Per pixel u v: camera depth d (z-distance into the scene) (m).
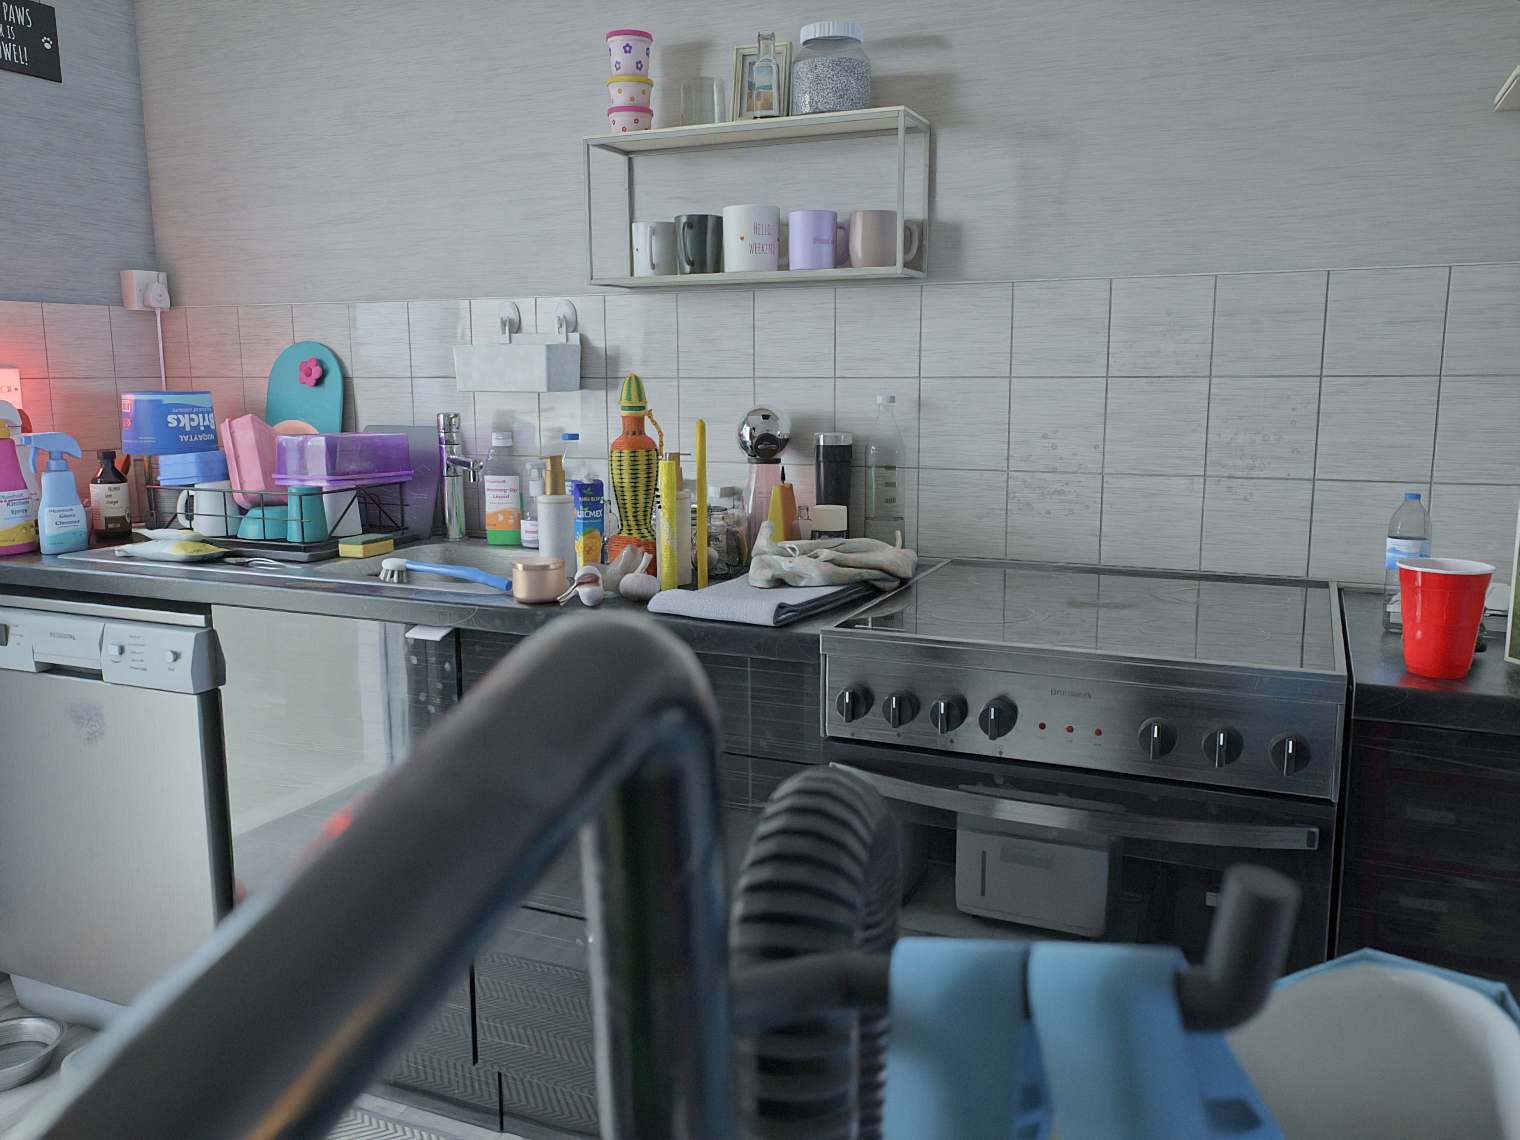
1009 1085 0.236
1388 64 1.756
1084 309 1.965
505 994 1.912
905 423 2.114
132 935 2.203
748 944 0.299
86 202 2.618
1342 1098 0.496
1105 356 1.963
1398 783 1.341
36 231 2.521
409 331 2.515
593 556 1.960
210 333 2.736
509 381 2.280
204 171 2.684
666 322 2.272
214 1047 0.128
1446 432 1.786
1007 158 1.987
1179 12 1.855
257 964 0.137
